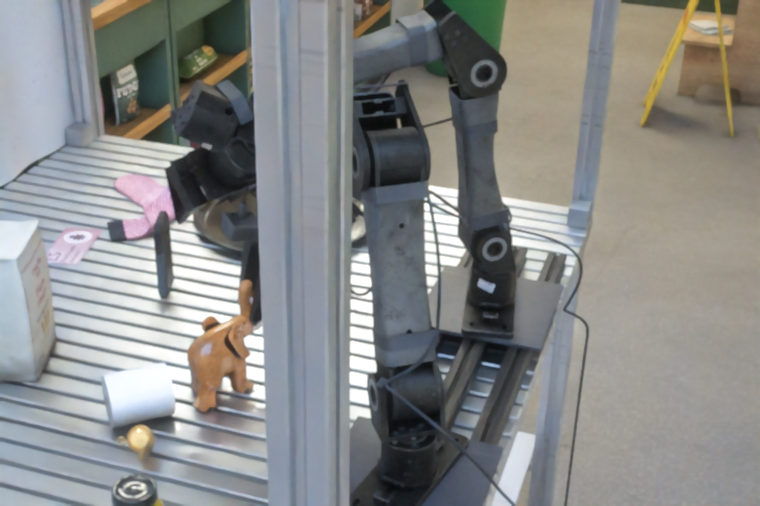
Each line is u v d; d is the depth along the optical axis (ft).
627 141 14.100
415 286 4.073
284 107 1.856
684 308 10.528
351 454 4.428
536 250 6.255
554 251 6.224
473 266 5.359
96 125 7.445
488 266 5.206
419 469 4.172
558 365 7.040
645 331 10.156
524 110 14.973
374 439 4.515
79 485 4.410
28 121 7.002
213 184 4.853
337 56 1.856
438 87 15.686
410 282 4.065
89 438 4.689
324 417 2.113
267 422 2.165
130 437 4.578
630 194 12.720
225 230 4.719
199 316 5.536
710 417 9.031
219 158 4.789
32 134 7.064
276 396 2.127
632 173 13.235
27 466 4.520
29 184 6.873
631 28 18.352
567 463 8.480
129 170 7.048
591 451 8.614
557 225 6.499
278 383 2.111
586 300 10.619
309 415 2.123
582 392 9.298
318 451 2.157
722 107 15.233
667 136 14.275
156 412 4.705
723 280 11.016
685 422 8.965
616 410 9.087
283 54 1.813
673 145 14.017
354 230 6.381
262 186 1.922
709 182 13.057
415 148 3.930
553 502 8.088
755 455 8.614
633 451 8.625
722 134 14.374
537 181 12.978
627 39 17.825
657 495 8.180
